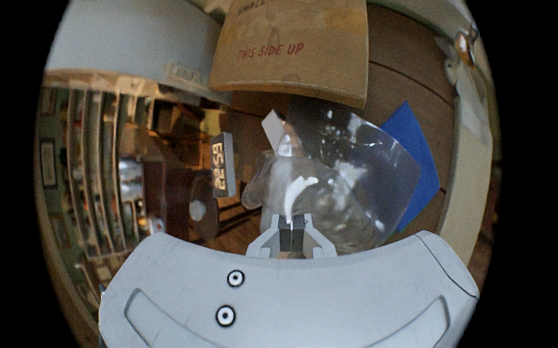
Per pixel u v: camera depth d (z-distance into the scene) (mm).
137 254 51
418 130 148
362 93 140
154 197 485
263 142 352
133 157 392
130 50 232
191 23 388
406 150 167
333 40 155
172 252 59
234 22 265
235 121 406
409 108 160
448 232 85
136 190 438
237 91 402
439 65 93
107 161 1071
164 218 501
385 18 162
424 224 142
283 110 320
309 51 176
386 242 194
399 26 145
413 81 150
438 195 123
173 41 360
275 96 331
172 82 416
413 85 152
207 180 518
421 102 144
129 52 232
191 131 1753
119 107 1111
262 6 220
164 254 57
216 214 487
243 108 388
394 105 184
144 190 427
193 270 52
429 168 132
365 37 128
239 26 255
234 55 261
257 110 361
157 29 288
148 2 208
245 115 384
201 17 410
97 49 114
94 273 653
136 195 439
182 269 51
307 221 93
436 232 115
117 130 1158
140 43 255
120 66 220
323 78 168
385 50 180
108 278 947
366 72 134
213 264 56
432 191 127
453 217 79
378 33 182
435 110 122
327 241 73
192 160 1732
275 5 203
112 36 149
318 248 70
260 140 357
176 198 550
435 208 126
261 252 72
